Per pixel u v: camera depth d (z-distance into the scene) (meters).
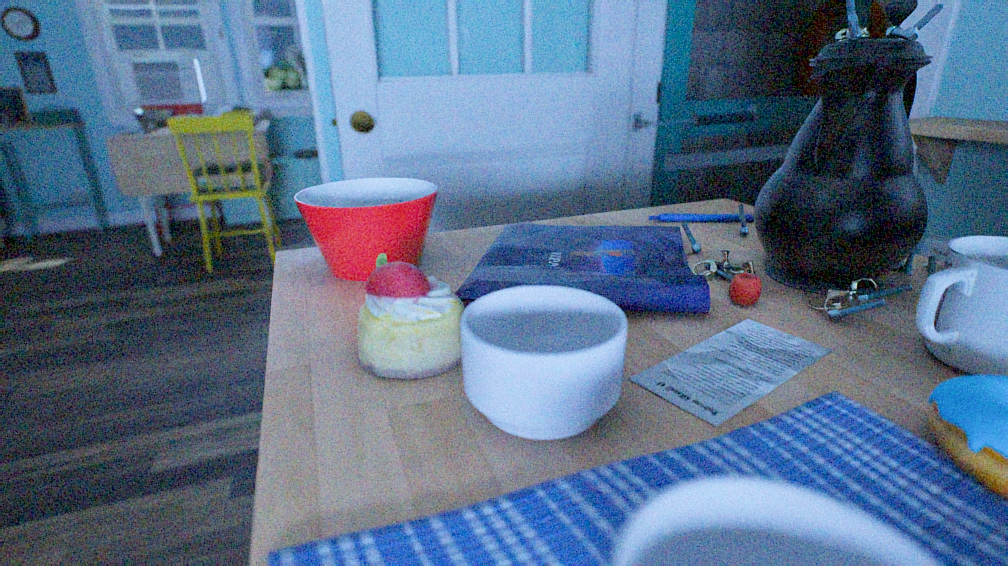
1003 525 0.234
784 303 0.459
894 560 0.159
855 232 0.433
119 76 3.960
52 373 2.138
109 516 1.440
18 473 1.603
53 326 2.540
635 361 0.375
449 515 0.245
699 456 0.278
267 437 0.305
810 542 0.178
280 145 4.440
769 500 0.180
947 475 0.262
